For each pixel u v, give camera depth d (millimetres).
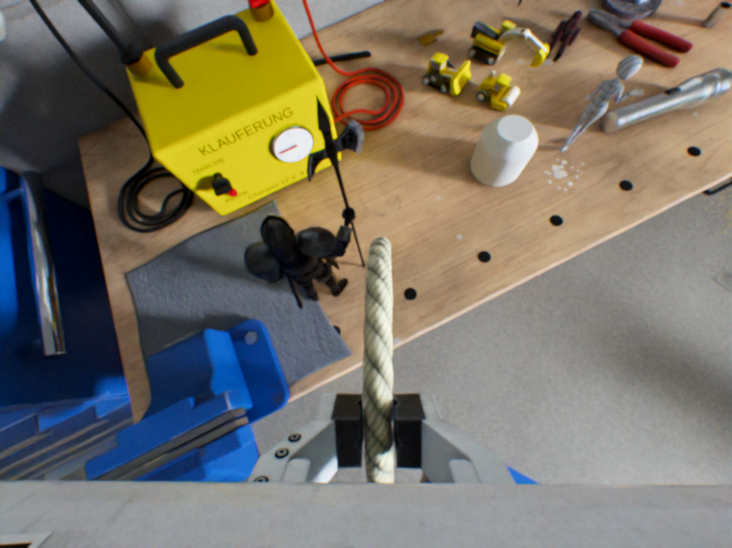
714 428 1053
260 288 427
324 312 408
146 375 405
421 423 89
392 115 497
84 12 420
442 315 392
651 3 508
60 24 420
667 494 53
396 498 53
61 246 575
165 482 59
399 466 92
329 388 1213
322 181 471
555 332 1196
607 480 1037
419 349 1226
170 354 337
